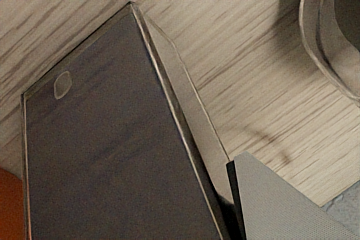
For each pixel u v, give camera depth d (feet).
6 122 0.583
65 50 0.552
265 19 0.581
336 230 0.243
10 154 0.606
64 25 0.538
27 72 0.556
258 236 0.271
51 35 0.540
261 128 0.660
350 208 0.741
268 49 0.602
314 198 0.747
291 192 0.286
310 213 0.263
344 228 0.241
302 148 0.692
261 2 0.569
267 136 0.669
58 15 0.531
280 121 0.660
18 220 0.564
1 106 0.571
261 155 0.683
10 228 0.545
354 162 0.725
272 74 0.621
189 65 0.592
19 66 0.551
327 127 0.681
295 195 0.282
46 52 0.549
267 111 0.648
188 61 0.589
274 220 0.275
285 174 0.710
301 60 0.619
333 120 0.677
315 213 0.261
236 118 0.644
